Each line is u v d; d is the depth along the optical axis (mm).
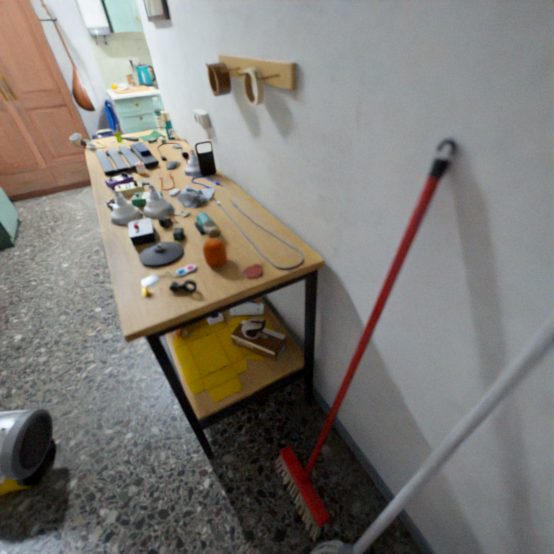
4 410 1533
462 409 674
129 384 1612
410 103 528
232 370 1301
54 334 1905
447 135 491
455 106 465
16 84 2961
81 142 1945
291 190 1008
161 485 1248
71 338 1874
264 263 941
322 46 662
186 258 980
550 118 375
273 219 1149
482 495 716
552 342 398
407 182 592
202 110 1509
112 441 1391
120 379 1637
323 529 1118
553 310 446
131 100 3432
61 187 3620
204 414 1160
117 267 959
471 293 553
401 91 535
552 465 535
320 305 1119
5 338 1898
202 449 1348
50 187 3528
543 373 491
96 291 2205
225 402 1194
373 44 551
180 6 1294
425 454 860
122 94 3378
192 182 1452
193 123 1736
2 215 2669
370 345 915
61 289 2240
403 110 545
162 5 1424
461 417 685
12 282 2330
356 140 671
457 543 878
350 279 886
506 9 377
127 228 1147
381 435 1054
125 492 1236
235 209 1225
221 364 1326
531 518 616
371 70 574
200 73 1363
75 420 1475
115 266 964
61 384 1630
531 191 418
